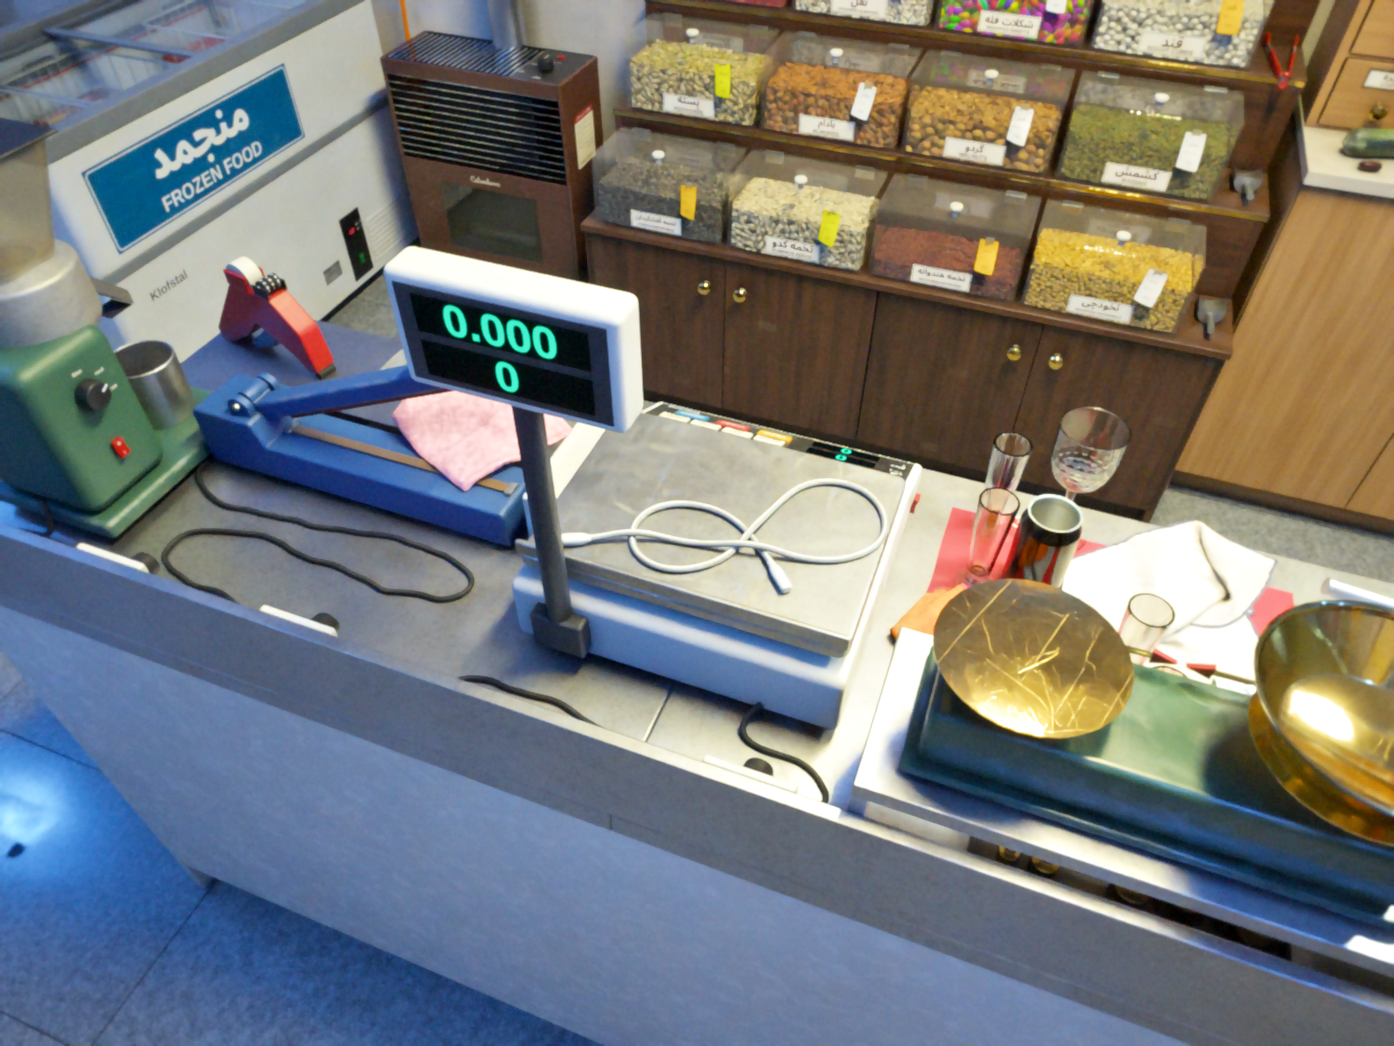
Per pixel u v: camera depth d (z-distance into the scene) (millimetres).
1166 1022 802
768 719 999
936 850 762
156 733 1267
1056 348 2153
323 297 2942
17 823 1859
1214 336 2048
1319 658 687
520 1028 1605
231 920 1729
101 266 2215
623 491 1054
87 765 1950
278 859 1460
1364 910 675
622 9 2642
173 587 951
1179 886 701
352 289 3059
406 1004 1630
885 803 759
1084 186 2103
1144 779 680
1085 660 705
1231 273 2114
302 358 1386
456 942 1413
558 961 1298
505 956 1371
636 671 1041
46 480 1127
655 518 1024
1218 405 2300
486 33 2835
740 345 2464
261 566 1146
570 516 1026
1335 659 688
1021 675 695
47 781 1922
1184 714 716
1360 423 2205
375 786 1108
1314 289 2047
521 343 728
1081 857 716
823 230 2162
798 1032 1147
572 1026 1491
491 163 2808
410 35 2930
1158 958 740
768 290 2324
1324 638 685
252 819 1370
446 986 1651
